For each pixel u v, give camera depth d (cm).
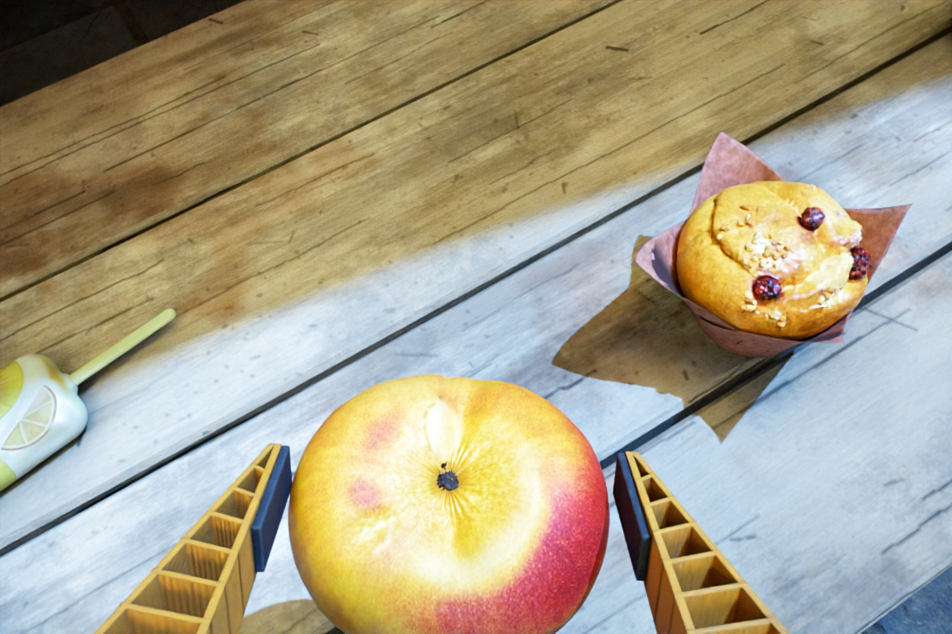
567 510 18.7
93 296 45.4
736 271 34.7
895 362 38.7
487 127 49.7
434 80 52.5
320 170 49.0
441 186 47.4
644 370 39.7
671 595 15.8
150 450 39.9
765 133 48.3
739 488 36.1
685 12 53.6
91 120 53.5
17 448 38.2
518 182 47.0
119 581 36.5
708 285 35.4
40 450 38.8
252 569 17.7
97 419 41.1
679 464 37.0
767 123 47.9
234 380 41.6
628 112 49.2
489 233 45.2
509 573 18.2
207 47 56.5
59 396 39.5
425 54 53.9
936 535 34.3
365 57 54.3
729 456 37.0
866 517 34.9
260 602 35.4
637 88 50.2
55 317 44.9
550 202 46.0
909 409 37.4
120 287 45.6
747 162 39.1
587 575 19.0
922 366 38.5
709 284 35.3
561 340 41.0
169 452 40.0
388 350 41.7
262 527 17.6
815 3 52.9
